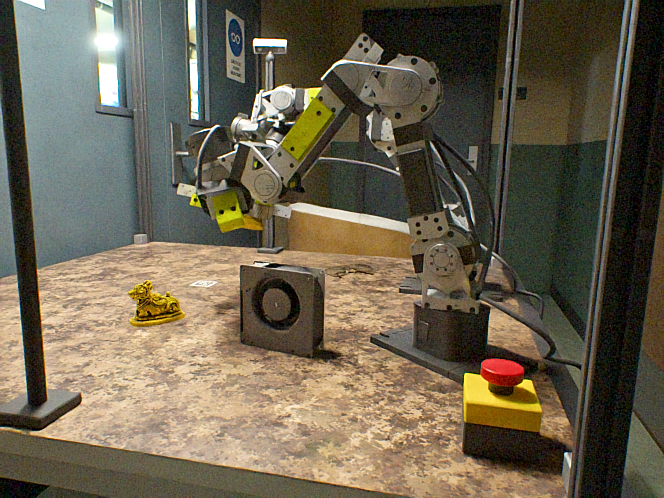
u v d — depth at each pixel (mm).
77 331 798
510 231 3993
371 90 735
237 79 2372
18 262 514
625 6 355
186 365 679
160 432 515
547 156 3843
